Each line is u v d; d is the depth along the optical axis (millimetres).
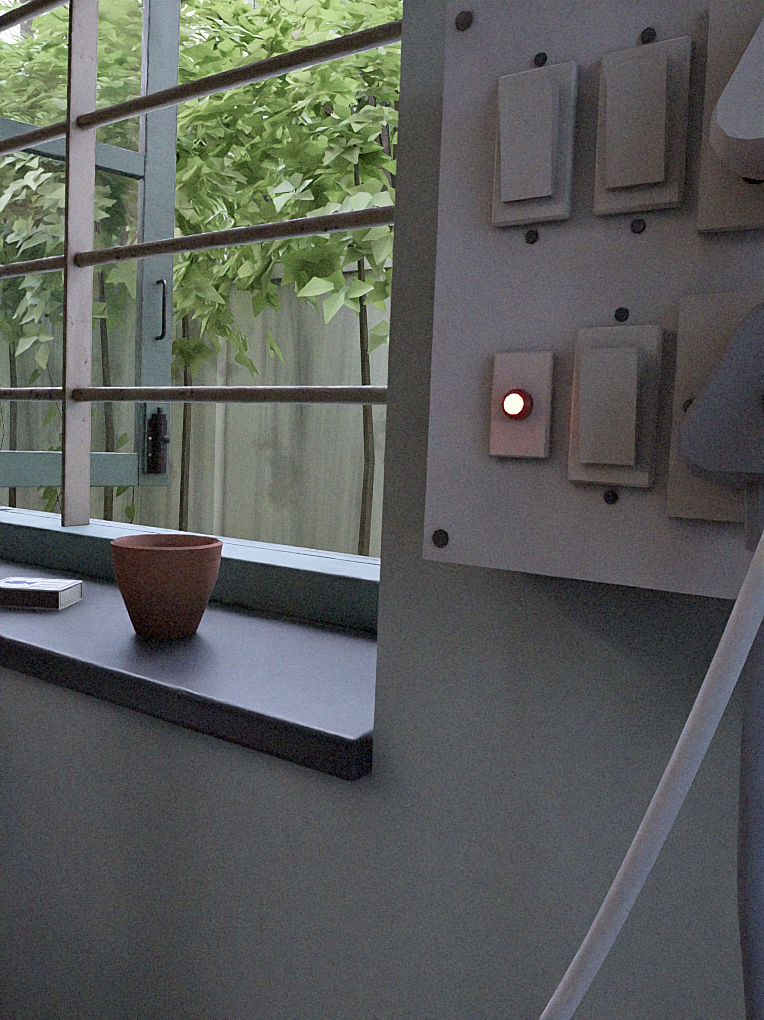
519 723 280
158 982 394
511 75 224
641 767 257
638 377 206
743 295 193
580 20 216
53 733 430
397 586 305
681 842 251
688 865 250
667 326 208
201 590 442
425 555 251
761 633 184
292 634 466
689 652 247
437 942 303
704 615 244
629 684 258
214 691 357
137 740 392
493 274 234
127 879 402
